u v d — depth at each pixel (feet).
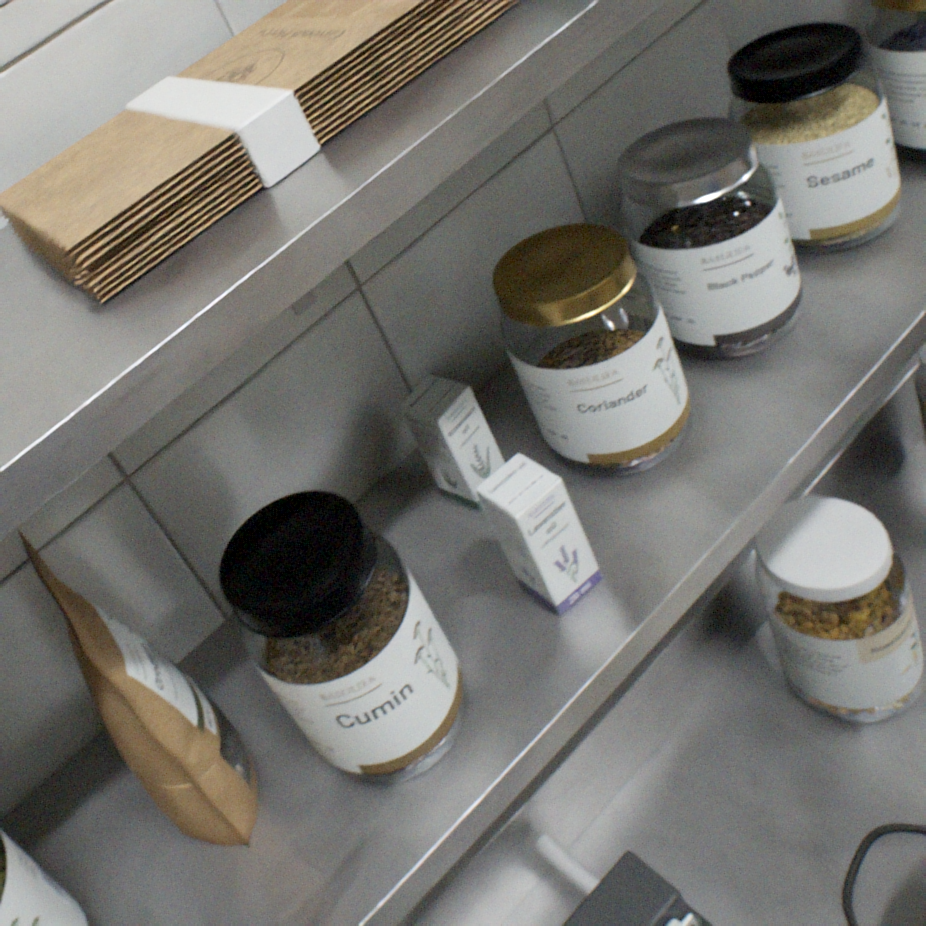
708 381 2.069
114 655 1.599
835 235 2.169
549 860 2.705
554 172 2.380
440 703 1.629
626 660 1.690
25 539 1.774
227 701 1.979
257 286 1.166
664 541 1.805
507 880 2.785
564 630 1.754
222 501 2.107
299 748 1.812
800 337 2.046
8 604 1.913
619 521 1.889
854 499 3.291
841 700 2.765
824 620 2.855
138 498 2.008
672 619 1.732
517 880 2.809
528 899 2.838
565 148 2.381
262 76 1.433
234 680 2.015
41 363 1.223
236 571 1.617
